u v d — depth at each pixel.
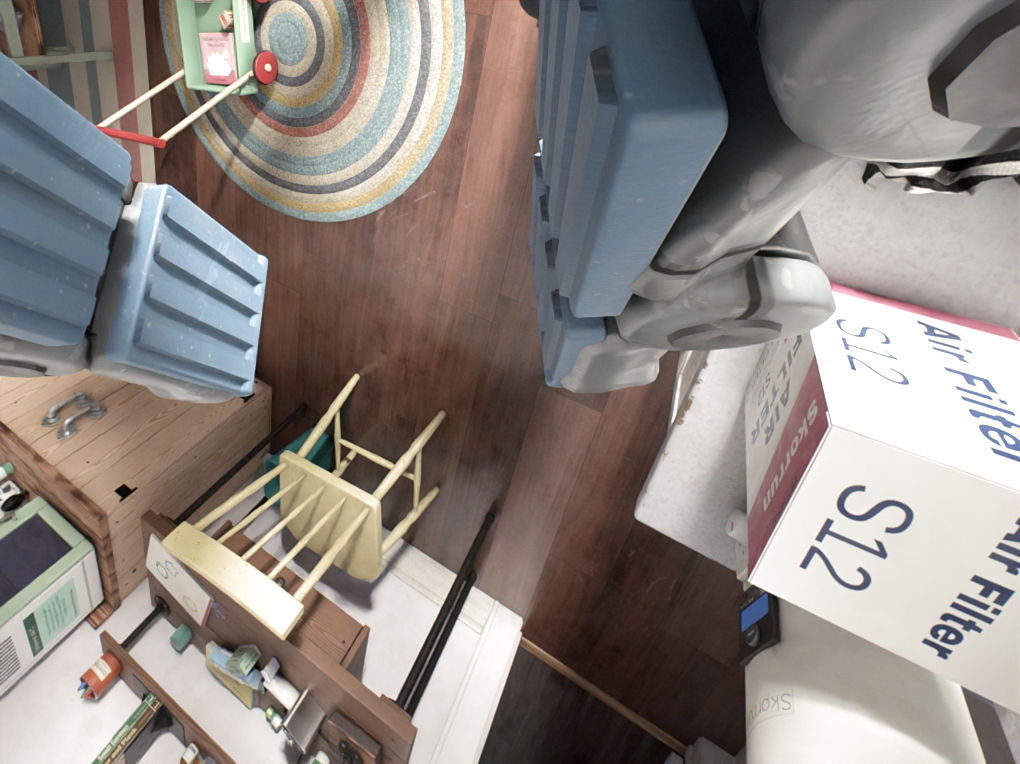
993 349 0.345
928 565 0.267
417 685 1.727
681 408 0.519
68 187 0.051
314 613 1.520
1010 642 0.260
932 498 0.257
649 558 1.656
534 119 1.416
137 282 0.061
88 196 0.053
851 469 0.271
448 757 1.636
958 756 0.306
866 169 0.382
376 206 1.768
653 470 0.551
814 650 0.358
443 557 2.148
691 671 1.708
